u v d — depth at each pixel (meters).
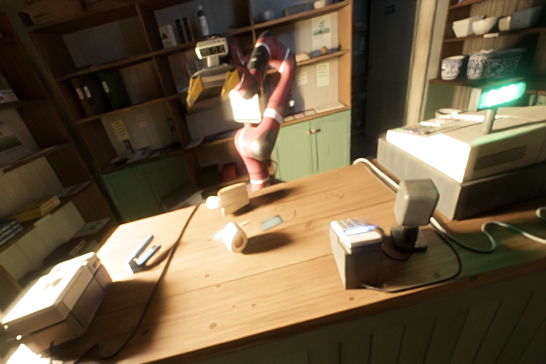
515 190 0.600
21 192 1.632
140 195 2.139
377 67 2.988
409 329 0.567
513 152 0.566
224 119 2.230
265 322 0.502
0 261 1.451
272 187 1.020
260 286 0.586
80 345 0.557
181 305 0.590
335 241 0.558
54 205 1.623
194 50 1.958
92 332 0.581
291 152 2.126
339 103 2.138
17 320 0.502
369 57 3.141
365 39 3.444
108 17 1.690
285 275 0.597
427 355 0.633
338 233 0.538
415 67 2.349
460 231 0.592
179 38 1.909
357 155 3.258
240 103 1.147
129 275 0.734
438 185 0.650
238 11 1.876
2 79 1.528
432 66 2.273
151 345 0.516
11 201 1.562
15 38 1.506
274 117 1.009
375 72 3.054
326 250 0.639
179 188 2.009
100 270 0.679
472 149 0.549
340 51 1.826
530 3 1.615
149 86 2.035
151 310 0.598
